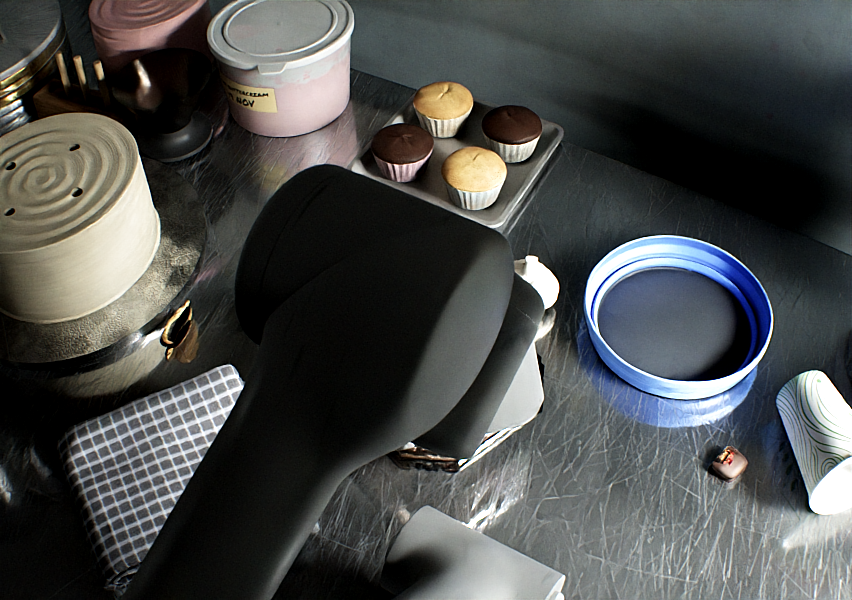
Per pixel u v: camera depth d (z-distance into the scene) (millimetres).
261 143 1084
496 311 304
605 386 854
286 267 285
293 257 284
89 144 921
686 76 1037
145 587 265
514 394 534
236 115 1094
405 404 277
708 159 1100
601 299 916
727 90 1019
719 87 1022
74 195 881
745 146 1057
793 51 935
